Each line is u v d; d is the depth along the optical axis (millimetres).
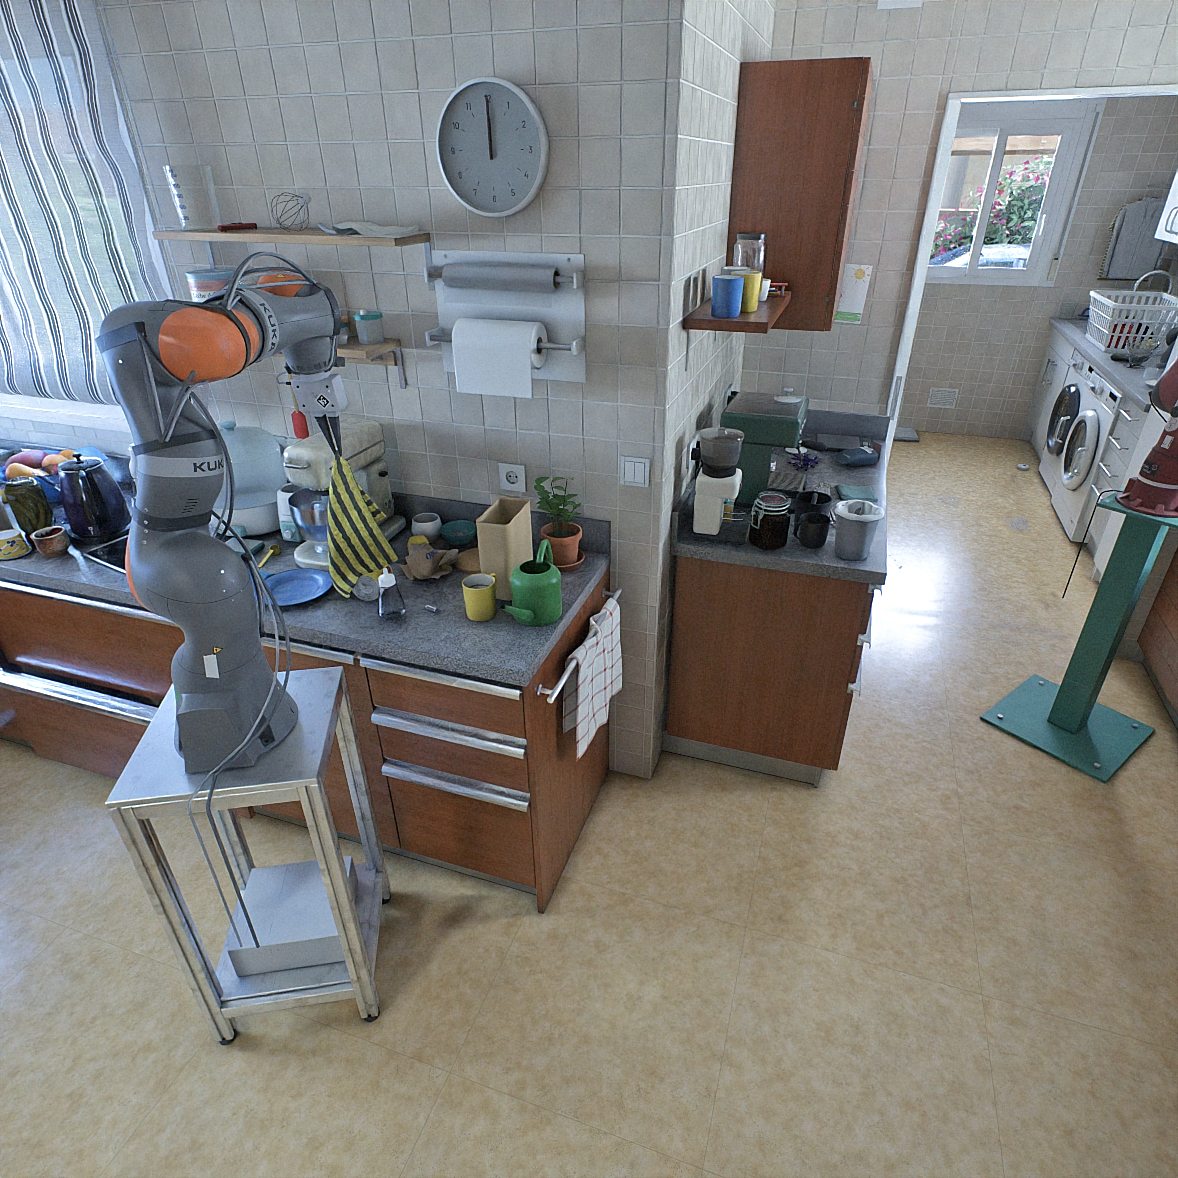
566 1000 1873
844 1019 1828
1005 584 3727
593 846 2297
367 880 2014
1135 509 2295
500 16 1609
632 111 1613
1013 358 5474
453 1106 1663
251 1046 1780
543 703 1803
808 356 2993
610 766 2581
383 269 1975
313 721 1577
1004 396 5610
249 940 1748
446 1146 1595
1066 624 3398
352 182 1890
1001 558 3975
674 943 2009
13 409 2696
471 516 2241
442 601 1920
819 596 2158
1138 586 2430
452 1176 1548
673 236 1708
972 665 3122
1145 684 3002
